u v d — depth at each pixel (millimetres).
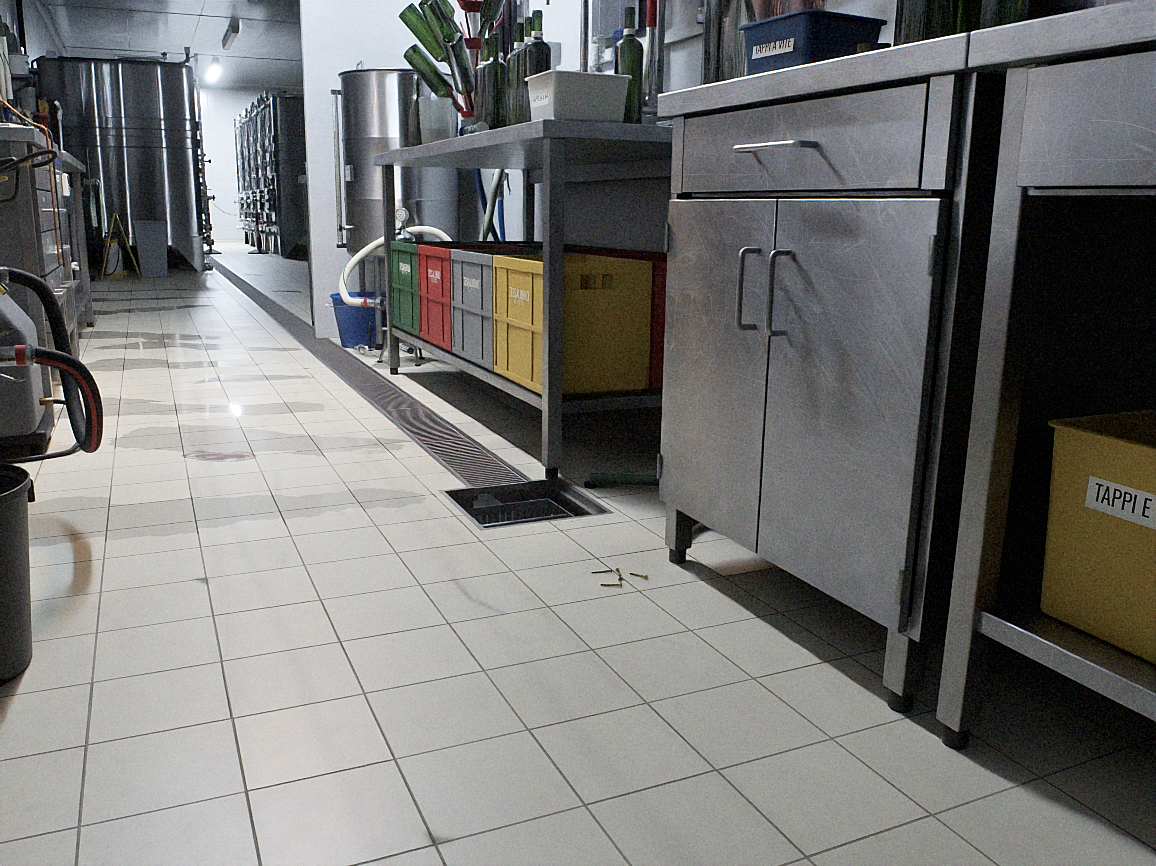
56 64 9033
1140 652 1027
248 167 15524
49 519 2055
